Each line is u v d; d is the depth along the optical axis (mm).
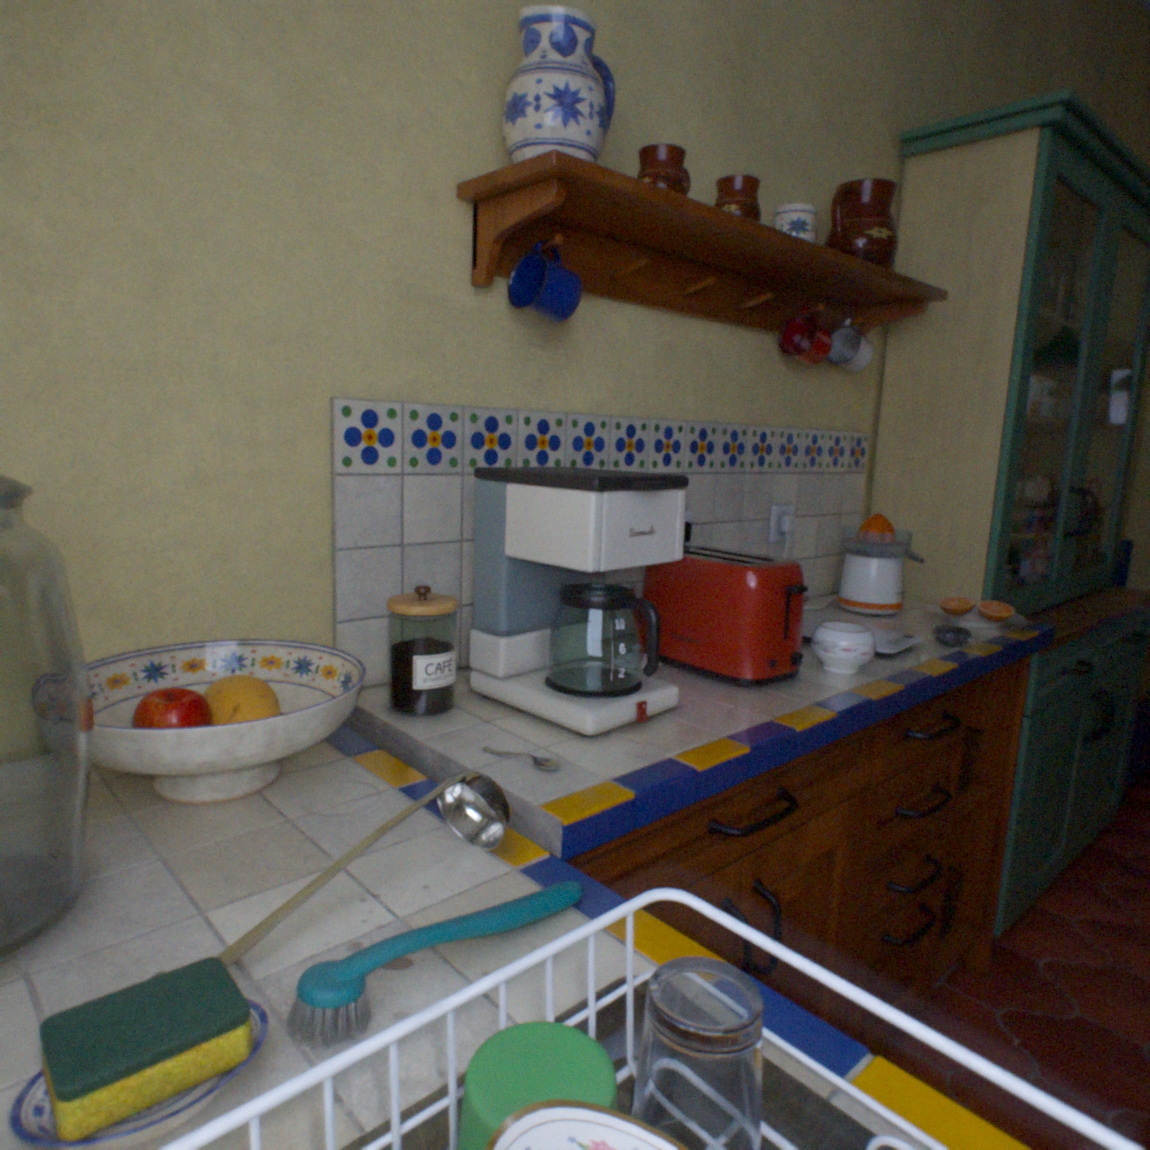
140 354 924
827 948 1351
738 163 1590
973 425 1929
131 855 701
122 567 944
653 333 1496
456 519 1242
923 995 1681
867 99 1868
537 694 1062
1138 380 2529
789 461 1847
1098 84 2858
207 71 928
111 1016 440
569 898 641
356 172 1065
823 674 1339
